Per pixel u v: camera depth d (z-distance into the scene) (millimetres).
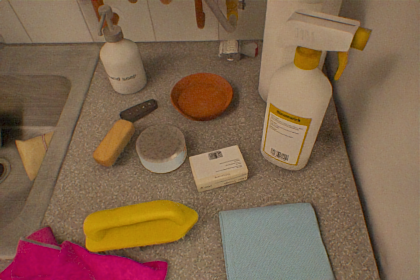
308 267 460
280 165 561
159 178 568
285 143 508
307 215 497
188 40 785
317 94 418
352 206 521
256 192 543
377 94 506
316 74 413
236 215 501
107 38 603
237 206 530
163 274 461
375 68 513
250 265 465
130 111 647
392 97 460
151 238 468
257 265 465
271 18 517
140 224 481
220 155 553
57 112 832
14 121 863
